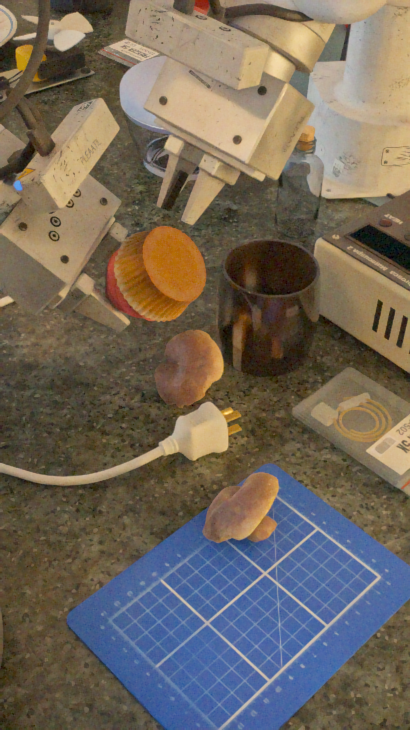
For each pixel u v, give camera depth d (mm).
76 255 607
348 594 544
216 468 618
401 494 606
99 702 492
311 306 654
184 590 543
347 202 874
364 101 842
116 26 1167
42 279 601
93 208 631
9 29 1102
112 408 658
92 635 519
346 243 691
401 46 799
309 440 640
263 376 686
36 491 598
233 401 667
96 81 1049
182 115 601
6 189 597
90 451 626
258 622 528
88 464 617
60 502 592
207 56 529
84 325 726
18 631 522
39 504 591
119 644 515
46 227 601
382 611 537
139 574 550
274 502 595
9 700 492
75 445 630
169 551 563
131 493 600
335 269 695
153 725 484
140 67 870
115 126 596
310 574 554
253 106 578
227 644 517
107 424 646
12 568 554
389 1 776
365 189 874
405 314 659
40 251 591
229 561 559
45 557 560
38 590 543
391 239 694
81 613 529
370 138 838
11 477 607
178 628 524
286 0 562
